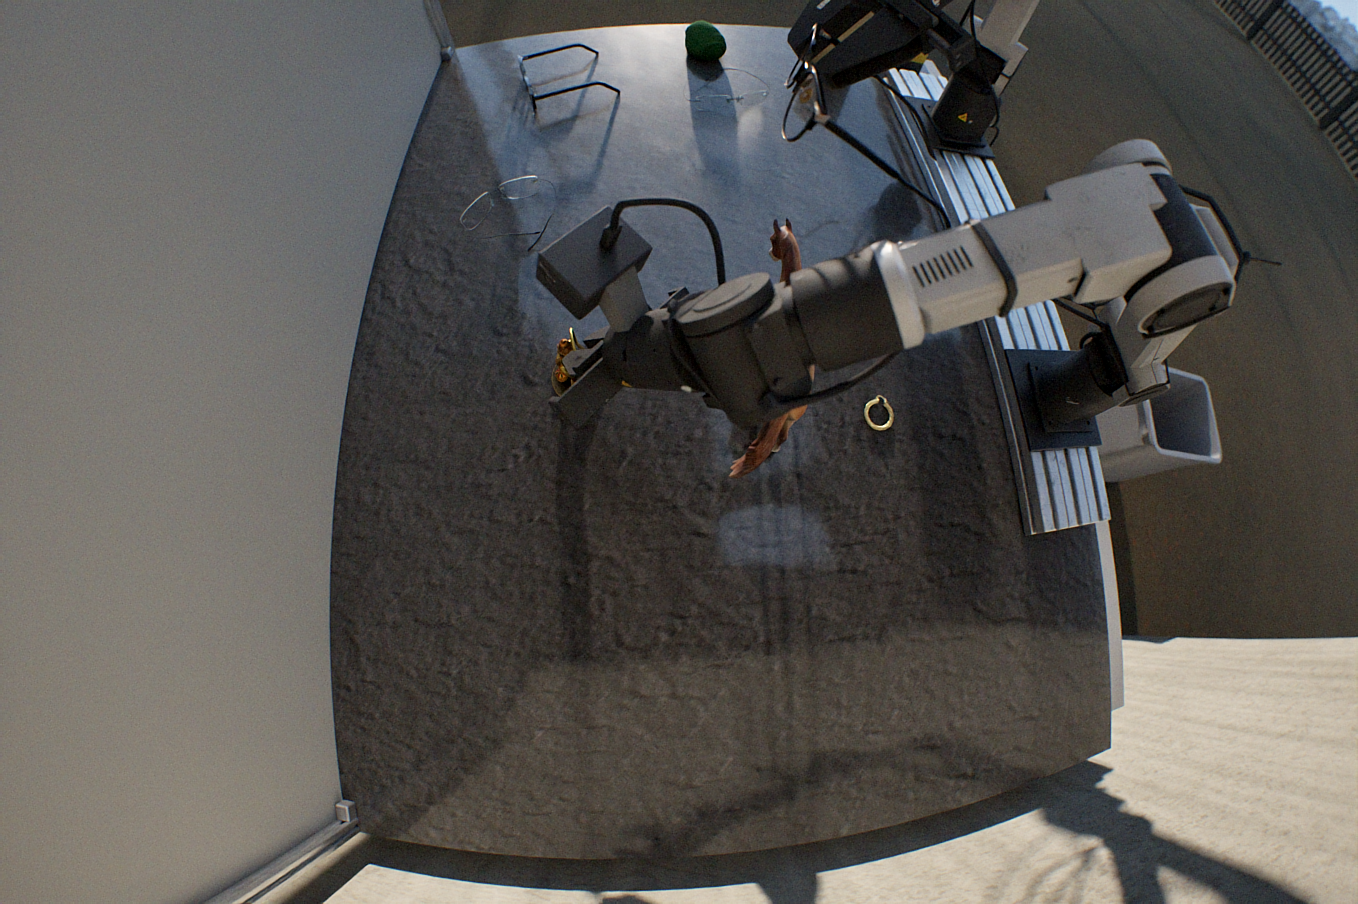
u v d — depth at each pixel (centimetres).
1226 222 16.6
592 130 65.4
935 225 61.7
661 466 51.6
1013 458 51.7
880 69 27.8
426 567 48.1
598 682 45.4
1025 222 19.3
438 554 48.5
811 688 45.4
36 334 14.6
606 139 64.8
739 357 25.2
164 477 26.1
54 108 12.1
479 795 41.5
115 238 20.0
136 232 21.8
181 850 18.6
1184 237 15.4
